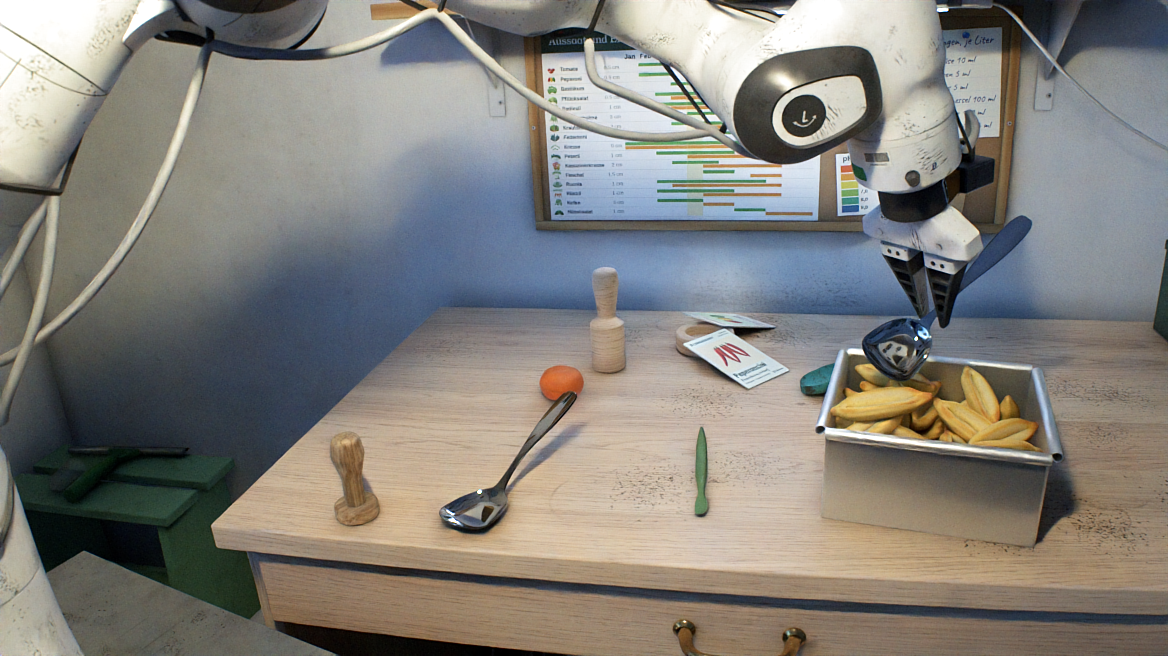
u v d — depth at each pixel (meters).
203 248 1.476
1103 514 0.749
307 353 1.510
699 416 0.984
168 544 1.400
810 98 0.606
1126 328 1.172
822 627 0.728
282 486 0.874
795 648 0.717
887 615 0.712
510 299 1.398
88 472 1.456
